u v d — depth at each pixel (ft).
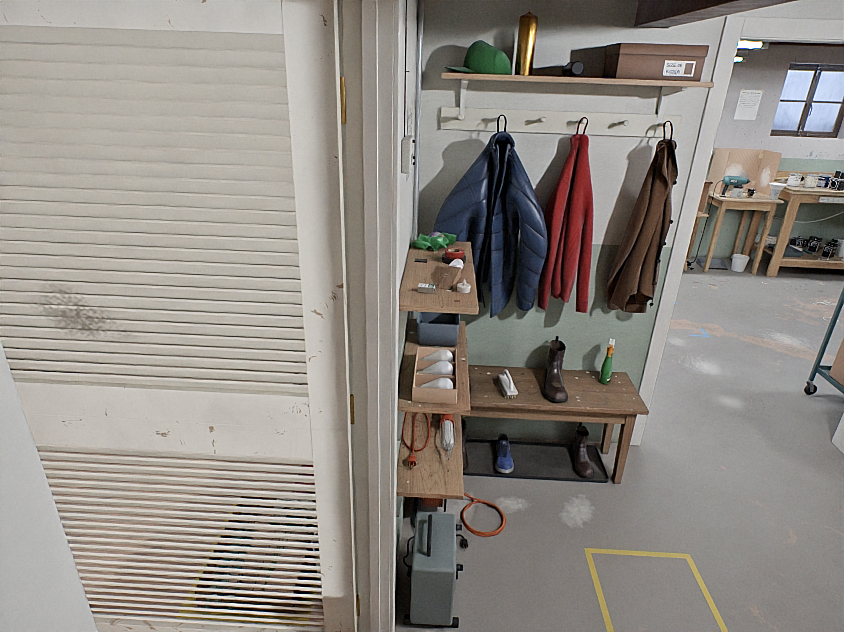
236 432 4.647
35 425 4.713
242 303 4.147
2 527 0.425
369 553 5.364
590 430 9.440
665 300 8.326
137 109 3.617
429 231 8.076
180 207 3.860
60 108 3.645
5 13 3.367
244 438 4.671
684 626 6.365
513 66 7.095
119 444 4.760
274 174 3.743
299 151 3.638
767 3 4.501
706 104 7.150
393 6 3.381
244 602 6.334
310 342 4.246
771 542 7.574
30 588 0.458
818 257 18.006
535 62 7.064
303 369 4.406
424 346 6.116
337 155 3.637
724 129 17.968
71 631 0.514
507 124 7.339
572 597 6.672
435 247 5.997
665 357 12.534
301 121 3.556
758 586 6.904
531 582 6.851
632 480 8.654
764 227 17.569
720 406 10.712
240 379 4.506
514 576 6.925
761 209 17.285
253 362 4.361
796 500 8.356
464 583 6.806
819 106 18.110
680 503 8.217
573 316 8.549
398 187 3.916
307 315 4.149
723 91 7.072
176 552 5.305
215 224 3.890
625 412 7.859
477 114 7.303
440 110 7.361
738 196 17.112
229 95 3.551
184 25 3.350
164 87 3.526
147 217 3.944
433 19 6.910
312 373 4.365
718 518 7.959
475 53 6.489
